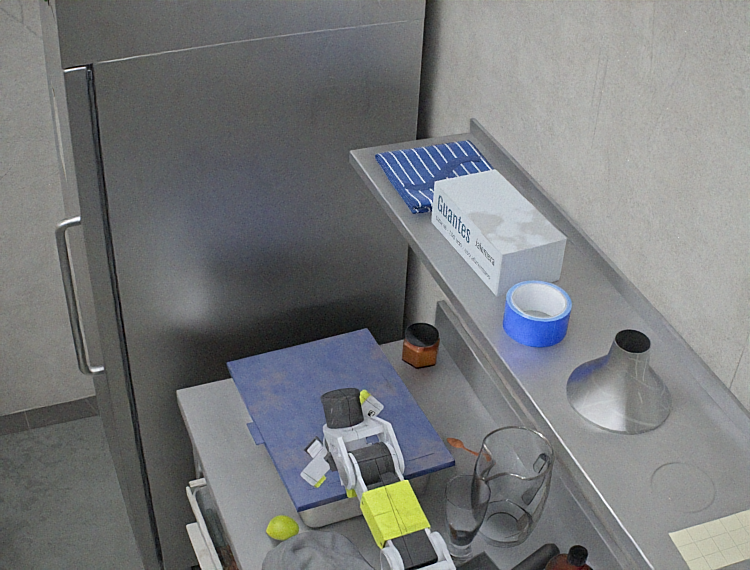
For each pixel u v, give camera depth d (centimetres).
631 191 151.1
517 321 145.5
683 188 138.6
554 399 138.1
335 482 180.4
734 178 127.4
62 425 326.2
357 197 216.2
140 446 236.6
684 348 143.7
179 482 245.8
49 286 295.9
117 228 197.7
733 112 124.7
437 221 168.8
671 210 142.4
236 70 187.8
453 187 165.2
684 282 142.8
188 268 210.0
